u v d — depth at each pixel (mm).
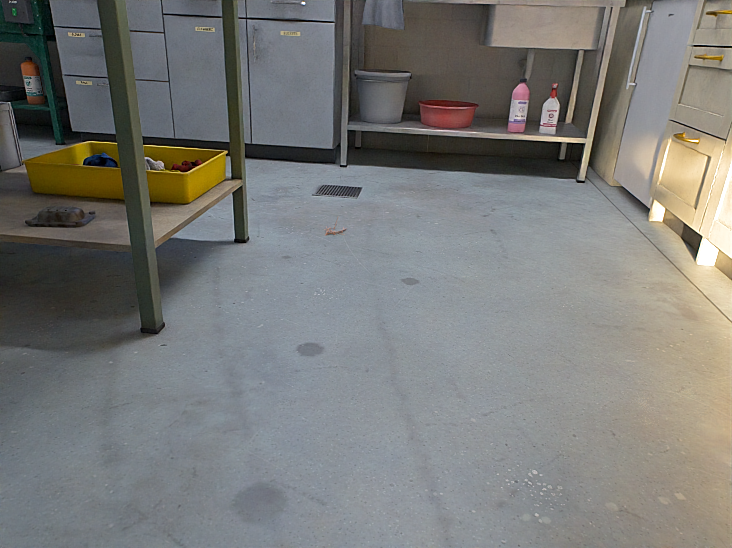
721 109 1828
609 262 1897
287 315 1458
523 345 1362
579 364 1293
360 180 2819
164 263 1744
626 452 1024
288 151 3164
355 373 1222
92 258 1759
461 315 1496
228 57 1707
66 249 1819
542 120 2925
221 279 1650
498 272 1780
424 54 3361
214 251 1853
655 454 1023
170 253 1822
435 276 1731
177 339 1327
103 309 1451
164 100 3068
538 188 2801
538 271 1800
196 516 854
